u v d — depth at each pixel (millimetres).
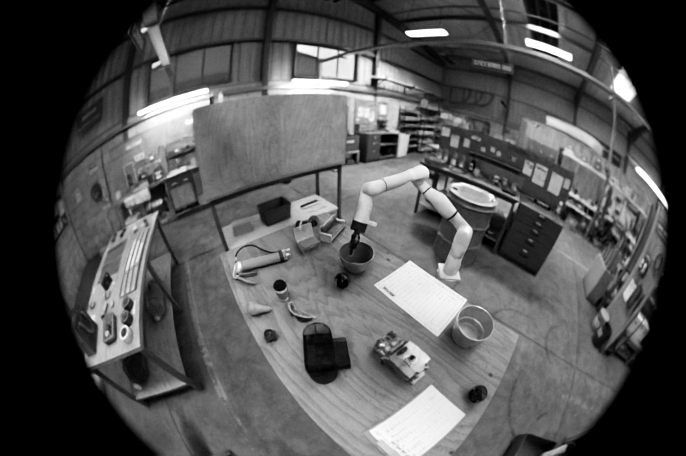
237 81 2961
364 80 5184
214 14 1405
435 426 408
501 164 2465
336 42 3858
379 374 620
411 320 840
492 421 725
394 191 4144
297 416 884
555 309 1535
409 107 6883
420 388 560
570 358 891
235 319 1495
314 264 1121
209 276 1865
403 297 953
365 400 526
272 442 647
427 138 8005
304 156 2167
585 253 2500
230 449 460
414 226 3037
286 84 3645
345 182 4419
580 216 3531
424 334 774
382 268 1126
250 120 1535
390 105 6187
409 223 3102
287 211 2588
